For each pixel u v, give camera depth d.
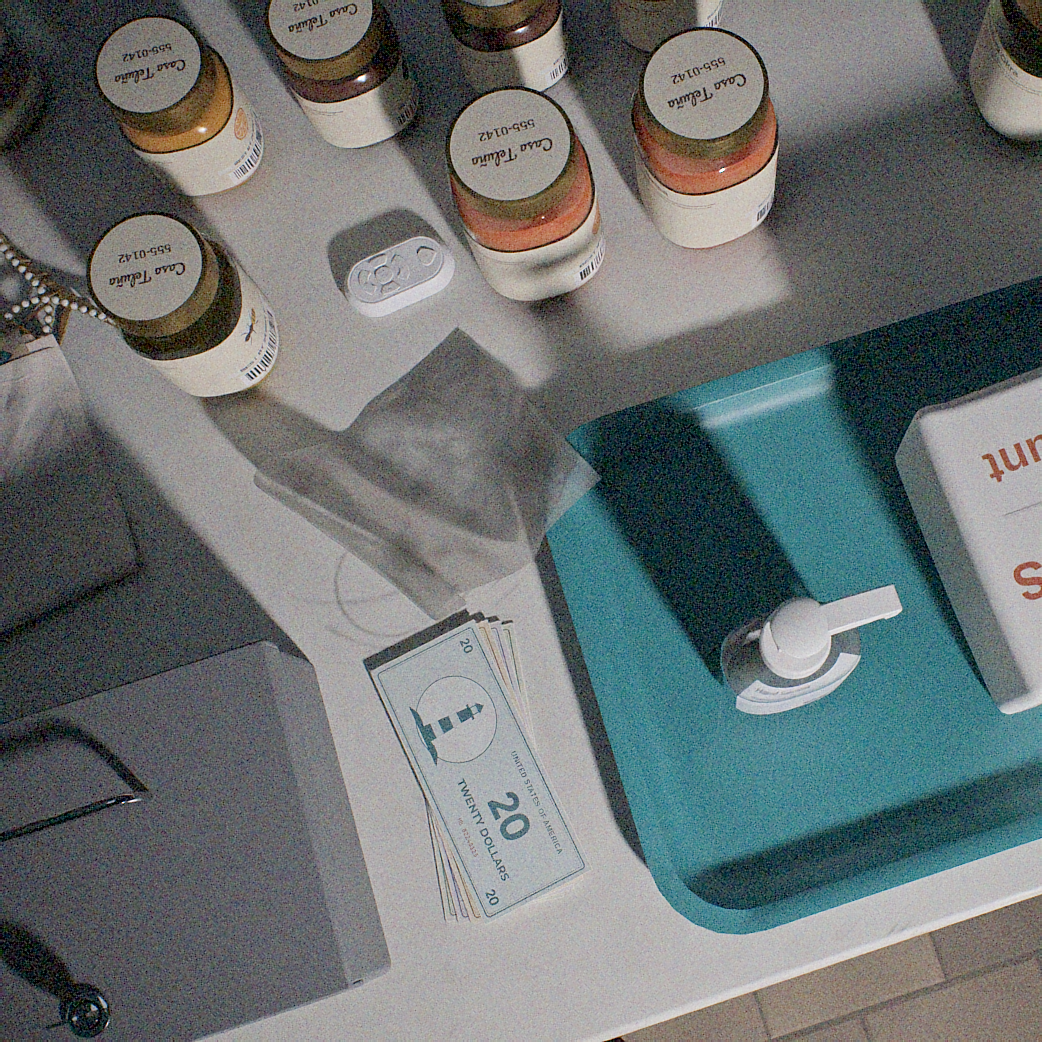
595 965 0.720
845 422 0.777
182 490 0.785
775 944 0.719
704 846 0.728
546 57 0.790
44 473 0.778
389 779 0.745
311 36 0.737
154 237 0.691
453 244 0.813
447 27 0.845
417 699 0.749
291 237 0.818
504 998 0.718
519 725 0.744
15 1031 0.639
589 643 0.737
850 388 0.781
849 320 0.794
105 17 0.856
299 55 0.734
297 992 0.638
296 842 0.654
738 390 0.766
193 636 0.766
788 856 0.725
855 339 0.770
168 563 0.776
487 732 0.744
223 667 0.674
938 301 0.794
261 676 0.672
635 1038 1.411
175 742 0.666
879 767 0.734
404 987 0.721
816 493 0.769
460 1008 0.717
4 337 0.790
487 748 0.742
